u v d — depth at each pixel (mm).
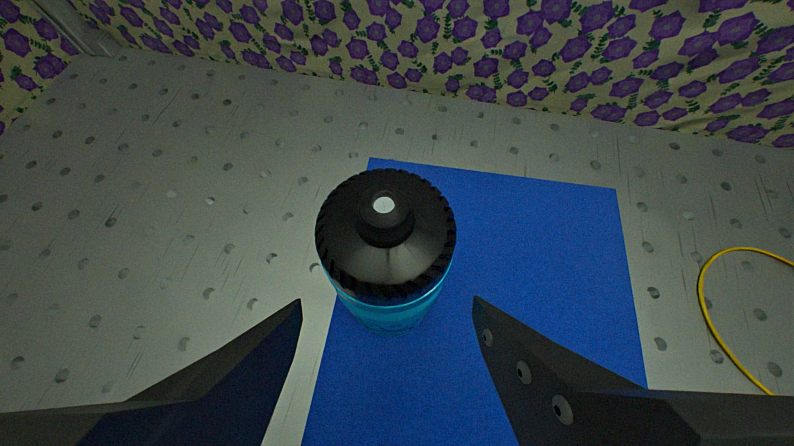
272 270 326
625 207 353
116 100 433
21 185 375
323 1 348
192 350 294
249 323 304
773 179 366
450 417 266
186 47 453
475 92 412
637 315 303
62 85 446
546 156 384
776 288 312
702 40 300
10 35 399
